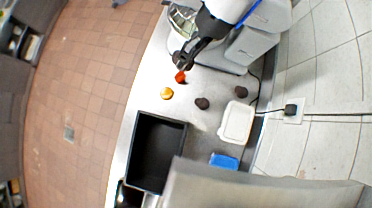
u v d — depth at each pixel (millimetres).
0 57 788
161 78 622
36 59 1477
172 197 88
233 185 90
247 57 506
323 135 235
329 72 249
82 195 1399
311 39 329
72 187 1403
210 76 626
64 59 1542
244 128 528
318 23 290
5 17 668
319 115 265
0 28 655
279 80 496
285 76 460
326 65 261
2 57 819
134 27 1583
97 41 1567
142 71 624
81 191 1402
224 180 93
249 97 621
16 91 1181
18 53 1311
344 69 198
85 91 1513
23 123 1424
